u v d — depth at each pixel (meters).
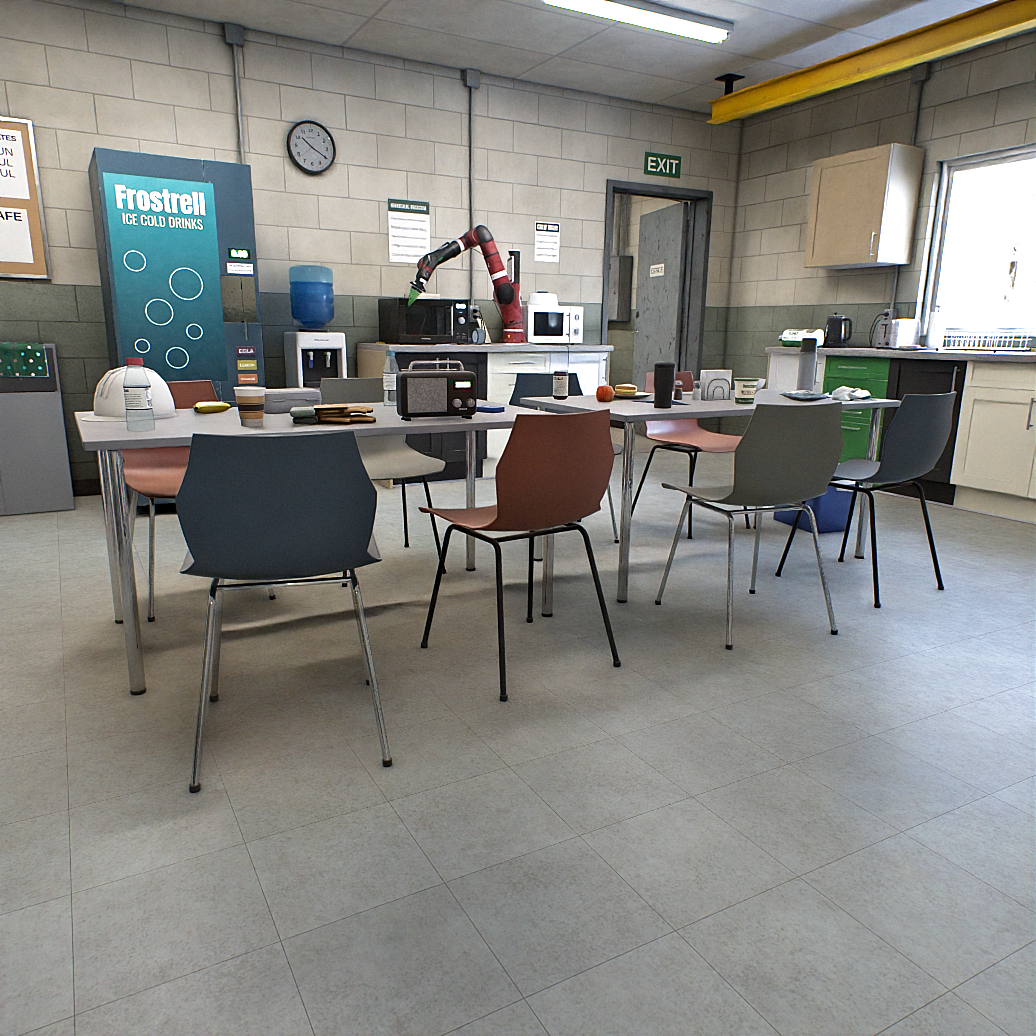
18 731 2.093
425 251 5.609
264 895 1.502
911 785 1.895
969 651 2.693
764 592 3.262
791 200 6.344
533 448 2.197
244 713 2.195
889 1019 1.257
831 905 1.497
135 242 4.074
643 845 1.657
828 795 1.847
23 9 4.301
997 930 1.447
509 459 2.179
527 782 1.878
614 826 1.718
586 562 3.645
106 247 4.019
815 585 3.361
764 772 1.937
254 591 3.193
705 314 6.936
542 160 5.902
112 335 4.278
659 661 2.570
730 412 3.106
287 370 5.199
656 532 4.201
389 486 5.234
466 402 2.645
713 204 6.735
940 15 4.507
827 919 1.462
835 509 4.222
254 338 4.440
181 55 4.680
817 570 3.572
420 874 1.561
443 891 1.516
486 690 2.348
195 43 4.701
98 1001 1.272
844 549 3.678
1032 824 1.757
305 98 5.042
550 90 5.821
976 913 1.487
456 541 3.973
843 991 1.306
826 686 2.409
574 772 1.923
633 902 1.494
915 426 3.031
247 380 4.464
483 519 2.482
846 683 2.432
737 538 4.102
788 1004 1.279
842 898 1.516
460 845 1.649
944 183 5.347
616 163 6.206
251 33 4.829
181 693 2.310
